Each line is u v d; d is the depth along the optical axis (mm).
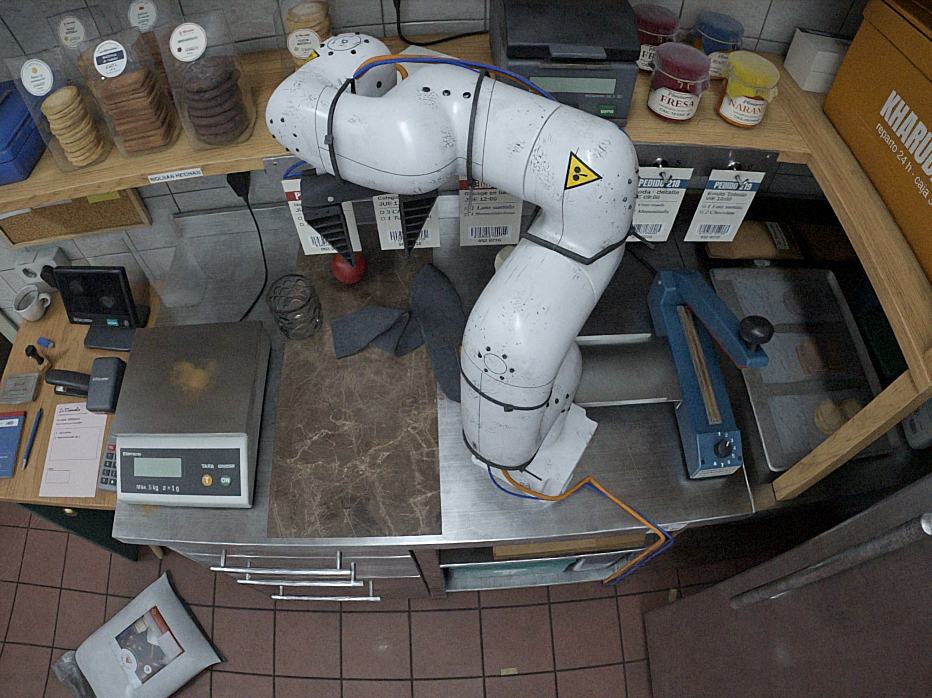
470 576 1434
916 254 552
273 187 675
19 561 1568
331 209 576
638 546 1130
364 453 856
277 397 907
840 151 654
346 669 1460
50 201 645
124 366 946
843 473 817
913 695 455
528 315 403
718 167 673
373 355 945
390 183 414
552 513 806
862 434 591
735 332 721
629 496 816
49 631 1454
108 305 1054
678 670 1126
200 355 861
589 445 860
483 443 549
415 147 389
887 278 538
